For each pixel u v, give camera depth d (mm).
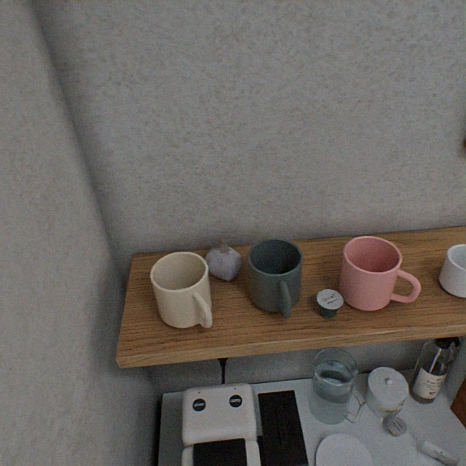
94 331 588
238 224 703
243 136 604
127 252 720
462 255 639
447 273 617
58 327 468
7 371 358
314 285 652
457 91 590
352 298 602
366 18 521
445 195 703
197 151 612
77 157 578
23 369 385
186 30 511
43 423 416
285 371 987
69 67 526
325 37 530
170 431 926
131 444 740
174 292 547
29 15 467
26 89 440
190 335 591
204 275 566
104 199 650
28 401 390
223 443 667
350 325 594
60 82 537
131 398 763
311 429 919
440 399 960
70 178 544
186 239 713
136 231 694
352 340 590
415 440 896
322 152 631
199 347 575
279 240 616
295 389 988
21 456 373
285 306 555
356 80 568
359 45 540
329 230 729
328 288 647
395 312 609
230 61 538
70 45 511
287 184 661
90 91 547
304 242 728
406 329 587
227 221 697
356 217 716
